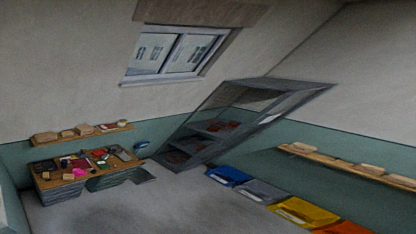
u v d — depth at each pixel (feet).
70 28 2.896
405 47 4.276
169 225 6.542
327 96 5.516
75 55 3.330
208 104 7.088
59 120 4.777
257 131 7.206
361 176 5.475
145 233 6.262
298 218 6.459
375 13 4.447
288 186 7.089
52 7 2.569
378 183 5.254
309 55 5.547
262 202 7.302
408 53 4.270
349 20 4.777
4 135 4.537
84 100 4.449
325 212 6.404
